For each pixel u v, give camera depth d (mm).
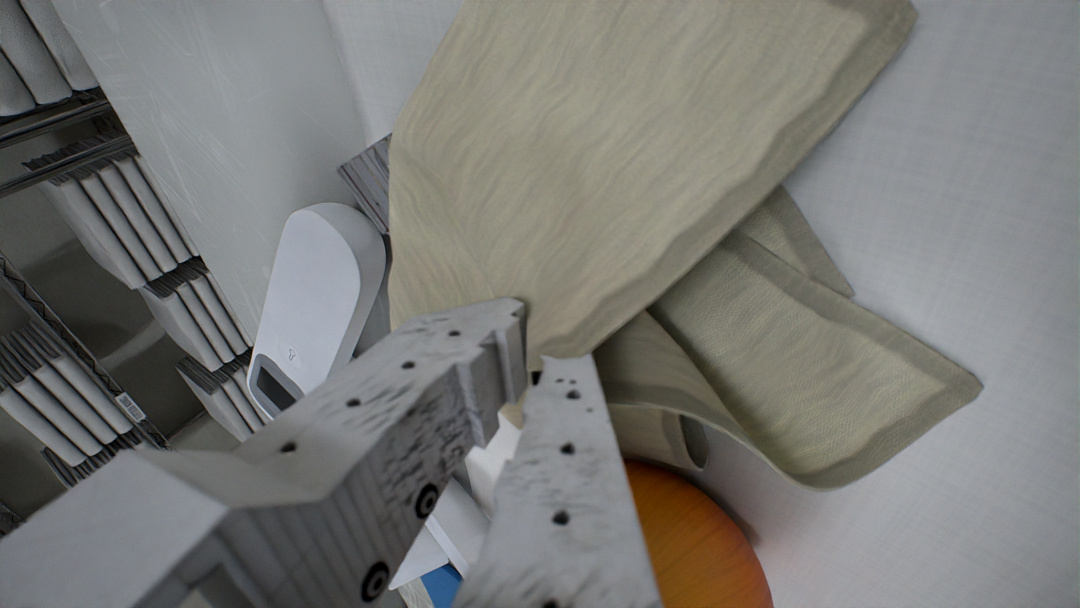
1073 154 73
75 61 1192
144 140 295
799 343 111
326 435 72
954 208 85
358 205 197
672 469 173
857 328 104
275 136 205
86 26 252
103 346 1776
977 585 126
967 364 98
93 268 1675
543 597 53
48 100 1189
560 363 84
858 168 90
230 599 62
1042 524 107
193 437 2151
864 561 144
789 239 102
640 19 93
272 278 208
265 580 57
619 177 95
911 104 81
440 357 86
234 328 1721
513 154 102
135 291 1792
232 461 67
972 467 109
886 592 146
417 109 114
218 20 182
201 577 50
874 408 110
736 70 85
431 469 85
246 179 244
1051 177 76
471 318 95
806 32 79
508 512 62
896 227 92
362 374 83
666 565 131
